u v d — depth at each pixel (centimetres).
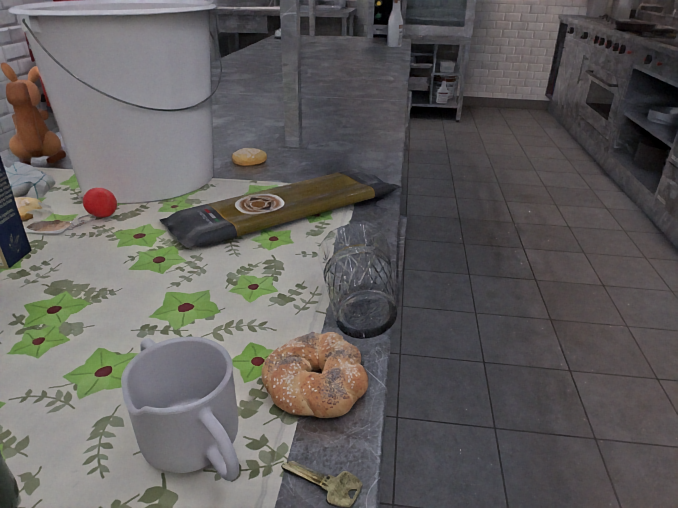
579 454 143.1
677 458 141.9
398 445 145.4
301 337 43.8
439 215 282.9
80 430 37.6
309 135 105.7
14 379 42.1
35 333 47.5
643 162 308.0
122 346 46.1
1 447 36.0
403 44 240.9
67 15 57.7
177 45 65.6
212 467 35.1
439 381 168.5
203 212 66.6
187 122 71.8
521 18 468.7
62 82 64.3
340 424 38.7
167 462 32.5
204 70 72.2
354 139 103.6
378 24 419.7
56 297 52.7
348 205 74.4
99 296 53.0
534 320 198.8
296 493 33.5
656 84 309.6
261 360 44.8
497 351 182.2
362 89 147.4
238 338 47.4
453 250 247.7
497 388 165.9
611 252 248.4
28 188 74.6
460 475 136.9
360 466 35.4
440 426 151.7
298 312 51.1
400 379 169.1
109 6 79.6
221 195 77.0
